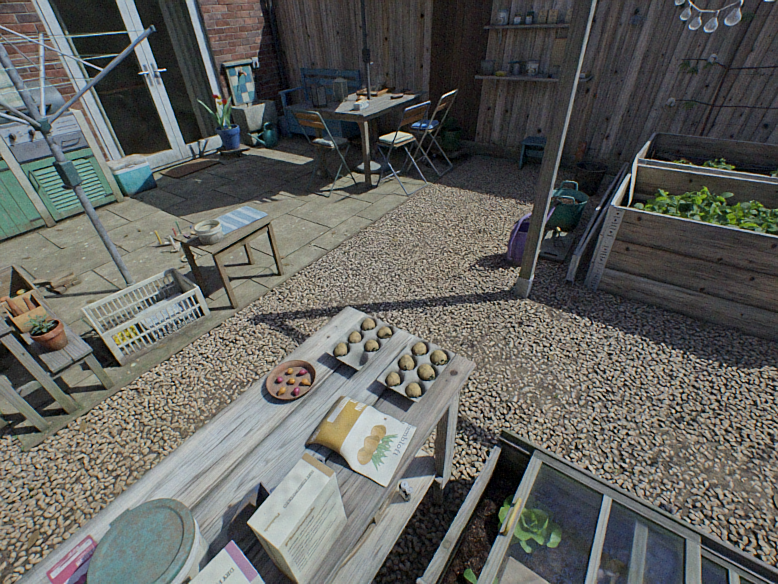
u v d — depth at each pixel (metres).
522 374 1.909
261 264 2.884
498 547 0.989
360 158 4.797
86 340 2.294
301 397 0.963
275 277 2.734
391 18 4.442
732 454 1.536
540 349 2.051
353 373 1.021
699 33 3.051
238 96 5.272
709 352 1.966
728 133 3.254
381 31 4.601
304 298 2.514
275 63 5.618
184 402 1.882
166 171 4.728
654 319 2.183
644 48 3.295
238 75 5.180
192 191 4.180
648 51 3.283
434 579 1.008
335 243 3.086
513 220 3.245
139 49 4.260
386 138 3.668
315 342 1.123
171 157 4.906
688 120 3.361
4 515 1.490
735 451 1.546
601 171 3.371
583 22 1.544
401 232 3.184
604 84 3.586
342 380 1.004
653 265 2.161
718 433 1.606
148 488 0.798
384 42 4.641
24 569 1.340
